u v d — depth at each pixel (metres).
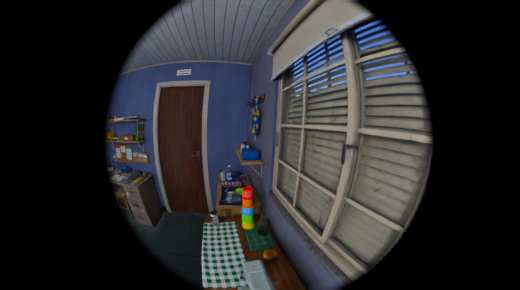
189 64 1.391
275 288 0.314
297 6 0.479
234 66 1.631
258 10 0.645
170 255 0.720
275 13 0.680
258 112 1.121
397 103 0.221
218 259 0.473
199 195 1.713
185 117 1.523
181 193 1.602
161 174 1.439
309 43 0.431
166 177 1.494
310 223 0.508
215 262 0.444
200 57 1.376
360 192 0.346
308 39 0.432
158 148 1.401
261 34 1.002
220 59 1.525
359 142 0.352
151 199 1.174
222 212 0.979
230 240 0.655
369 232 0.263
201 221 1.559
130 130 1.147
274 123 0.894
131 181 0.936
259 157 1.210
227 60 1.576
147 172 1.262
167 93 1.364
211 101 1.602
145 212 0.939
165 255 0.677
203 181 1.718
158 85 1.255
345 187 0.353
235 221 0.867
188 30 0.748
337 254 0.311
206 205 1.767
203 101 1.563
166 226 1.170
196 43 1.021
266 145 1.029
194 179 1.665
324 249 0.362
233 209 0.996
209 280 0.302
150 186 1.229
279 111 0.855
